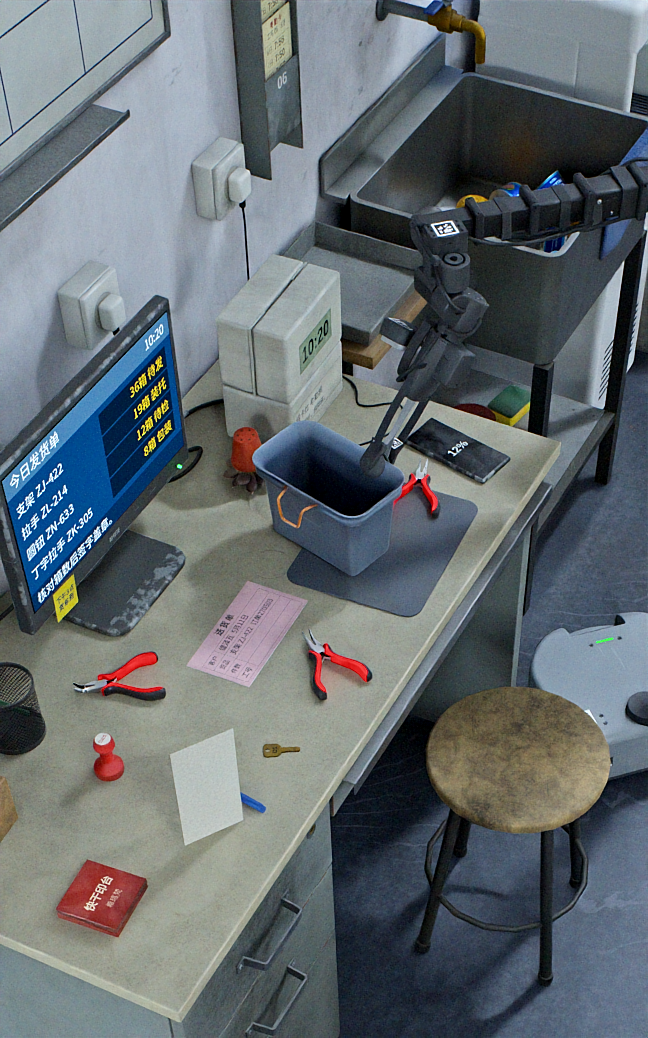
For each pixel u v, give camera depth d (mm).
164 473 2323
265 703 2210
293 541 2388
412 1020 2786
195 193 2417
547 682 3040
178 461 2349
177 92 2278
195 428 2551
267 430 2489
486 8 3029
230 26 2340
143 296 2397
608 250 2891
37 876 2033
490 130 3098
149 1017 2004
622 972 2850
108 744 2080
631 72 3002
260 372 2403
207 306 2584
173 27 2210
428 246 2107
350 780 2171
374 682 2236
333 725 2189
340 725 2189
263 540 2402
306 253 2782
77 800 2106
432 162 3040
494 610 2842
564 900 2940
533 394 2916
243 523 2423
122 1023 2057
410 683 2277
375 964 2853
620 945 2884
